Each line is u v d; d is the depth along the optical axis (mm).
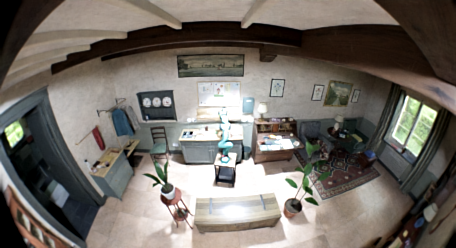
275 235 1767
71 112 1317
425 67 195
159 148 2975
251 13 666
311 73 2971
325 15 571
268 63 2791
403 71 315
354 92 3303
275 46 1814
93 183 1642
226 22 1044
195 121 3169
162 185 1368
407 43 256
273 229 1872
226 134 2399
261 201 1932
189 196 2429
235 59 2680
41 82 628
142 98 2783
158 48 2128
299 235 1711
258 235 1787
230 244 1642
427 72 190
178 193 1594
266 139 3031
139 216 1812
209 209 1777
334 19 587
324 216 1956
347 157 3411
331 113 3551
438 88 147
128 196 2124
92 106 1861
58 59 689
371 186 2309
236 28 1076
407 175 1831
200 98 2961
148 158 3249
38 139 761
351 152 3262
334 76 3054
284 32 1121
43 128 778
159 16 581
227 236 1768
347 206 2028
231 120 3292
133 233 1479
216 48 2553
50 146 909
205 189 2624
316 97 3252
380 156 2918
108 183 1718
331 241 1471
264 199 1966
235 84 2912
